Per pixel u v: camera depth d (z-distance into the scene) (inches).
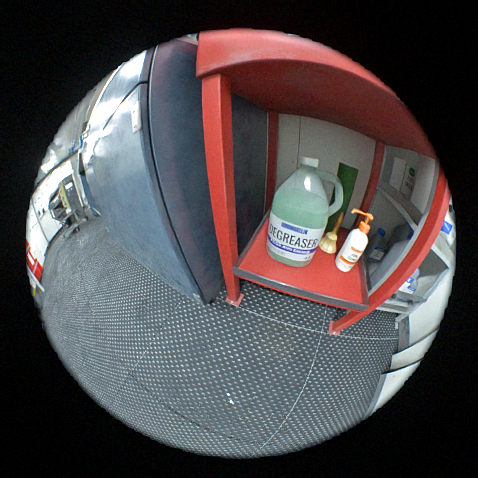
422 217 4.25
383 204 17.66
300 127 17.99
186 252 12.21
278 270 16.09
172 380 11.00
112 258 28.79
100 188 13.40
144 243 14.24
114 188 10.05
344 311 18.37
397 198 9.90
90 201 44.79
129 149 5.57
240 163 16.36
